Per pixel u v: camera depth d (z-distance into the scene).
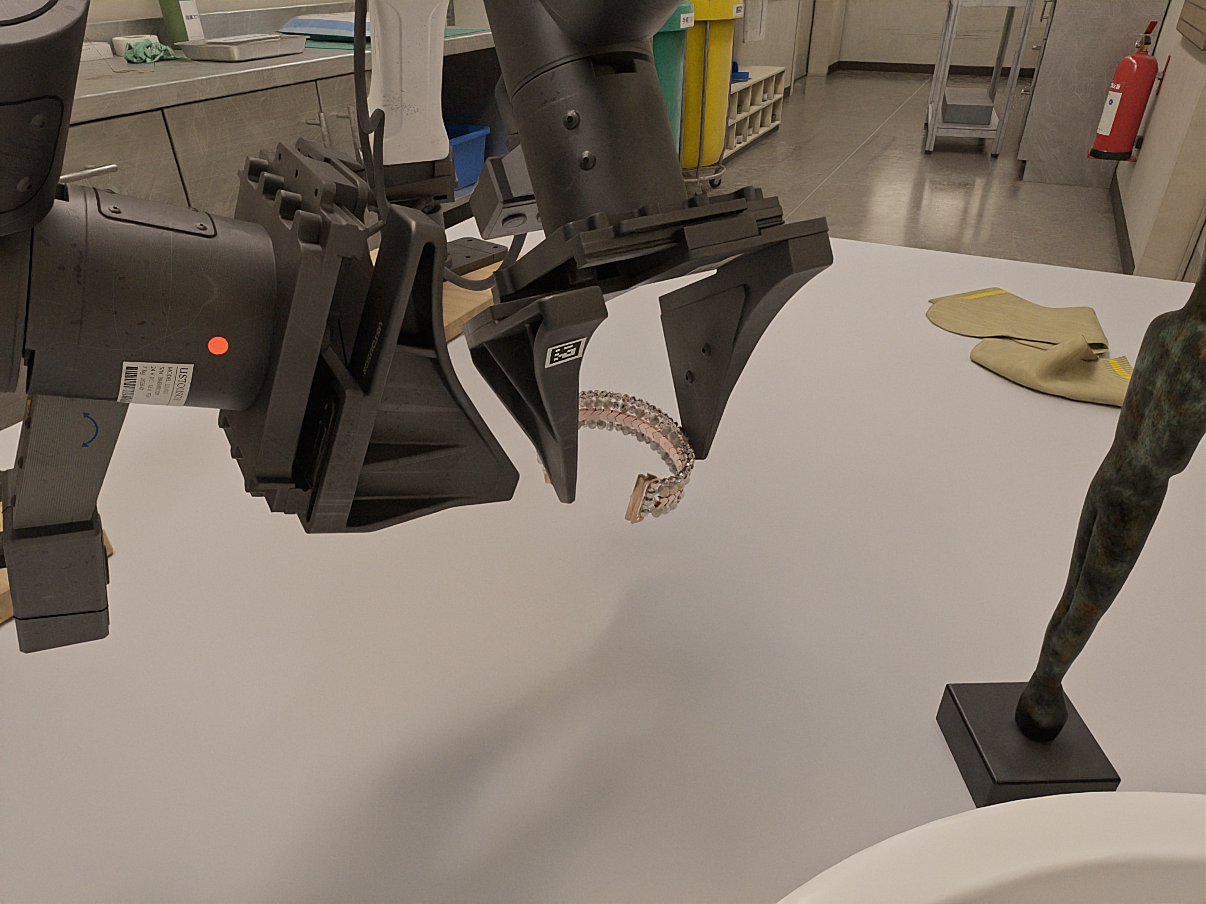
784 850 0.308
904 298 0.788
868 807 0.323
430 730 0.358
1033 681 0.314
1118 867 0.129
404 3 0.545
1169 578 0.436
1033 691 0.314
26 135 0.151
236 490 0.521
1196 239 2.470
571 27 0.254
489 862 0.306
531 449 0.559
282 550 0.468
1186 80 2.631
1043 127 3.870
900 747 0.347
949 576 0.440
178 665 0.393
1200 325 0.226
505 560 0.457
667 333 0.368
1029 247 3.138
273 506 0.232
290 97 1.515
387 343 0.222
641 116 0.281
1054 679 0.305
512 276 0.321
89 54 1.548
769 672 0.384
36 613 0.233
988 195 3.795
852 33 7.552
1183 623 0.408
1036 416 0.588
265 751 0.350
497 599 0.430
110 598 0.435
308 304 0.214
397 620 0.417
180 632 0.412
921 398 0.614
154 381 0.213
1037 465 0.533
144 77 1.326
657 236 0.265
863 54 7.595
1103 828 0.133
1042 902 0.129
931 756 0.343
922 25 7.271
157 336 0.206
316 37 1.816
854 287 0.815
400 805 0.327
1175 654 0.390
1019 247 3.140
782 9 5.742
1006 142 4.800
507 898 0.294
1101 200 3.694
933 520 0.483
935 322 0.732
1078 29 3.631
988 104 4.484
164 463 0.550
